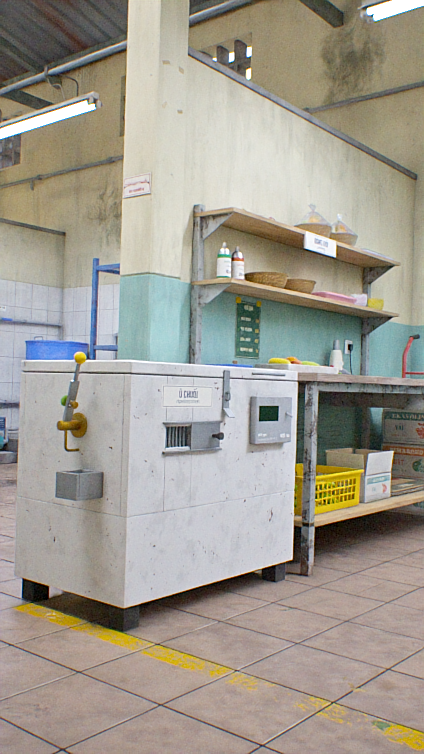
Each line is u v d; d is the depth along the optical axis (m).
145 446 2.357
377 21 5.613
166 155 3.285
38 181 8.157
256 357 3.904
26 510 2.612
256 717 1.748
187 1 3.377
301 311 4.240
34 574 2.574
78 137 7.755
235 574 2.729
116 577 2.319
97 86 7.591
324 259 4.425
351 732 1.685
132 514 2.317
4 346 7.275
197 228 3.485
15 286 7.364
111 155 7.428
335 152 4.506
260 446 2.839
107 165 7.461
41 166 8.131
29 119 5.302
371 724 1.729
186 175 3.464
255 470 2.816
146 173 3.248
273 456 2.907
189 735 1.648
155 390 2.389
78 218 7.717
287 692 1.897
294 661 2.114
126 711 1.760
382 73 5.574
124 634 2.297
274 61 6.203
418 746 1.627
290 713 1.775
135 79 3.316
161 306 3.274
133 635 2.294
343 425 4.629
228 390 2.672
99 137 7.549
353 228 4.690
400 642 2.303
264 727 1.697
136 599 2.336
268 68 6.240
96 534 2.382
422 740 1.657
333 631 2.389
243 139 3.797
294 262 4.177
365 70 5.665
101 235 7.487
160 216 3.261
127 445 2.305
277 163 4.034
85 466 2.424
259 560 2.845
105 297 7.411
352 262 4.602
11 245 7.330
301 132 4.212
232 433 2.703
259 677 1.990
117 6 6.851
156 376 2.392
